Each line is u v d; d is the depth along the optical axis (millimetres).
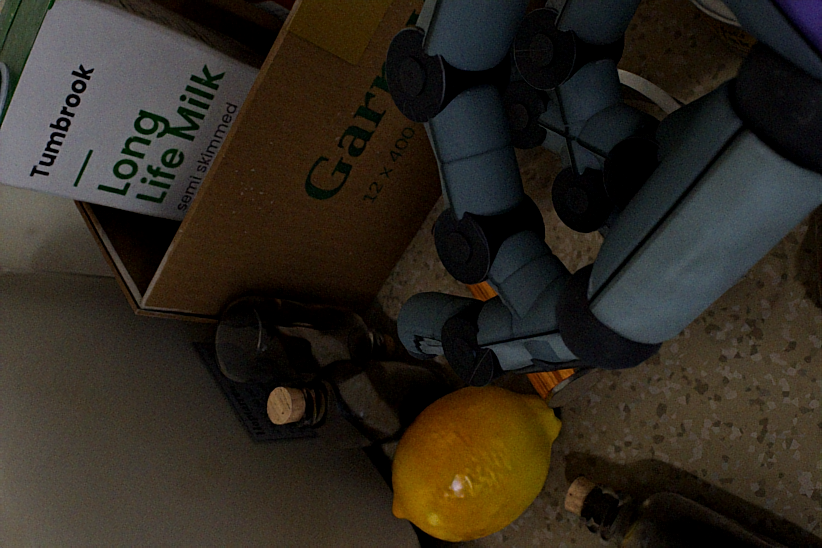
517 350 132
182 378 330
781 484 246
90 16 266
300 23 257
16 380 274
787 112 77
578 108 147
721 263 93
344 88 289
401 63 128
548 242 324
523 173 338
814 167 81
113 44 277
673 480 272
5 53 279
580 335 114
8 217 443
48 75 268
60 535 225
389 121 315
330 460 335
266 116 274
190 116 316
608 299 106
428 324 153
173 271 292
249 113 268
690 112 129
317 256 340
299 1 254
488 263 128
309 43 266
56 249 479
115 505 245
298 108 281
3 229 446
